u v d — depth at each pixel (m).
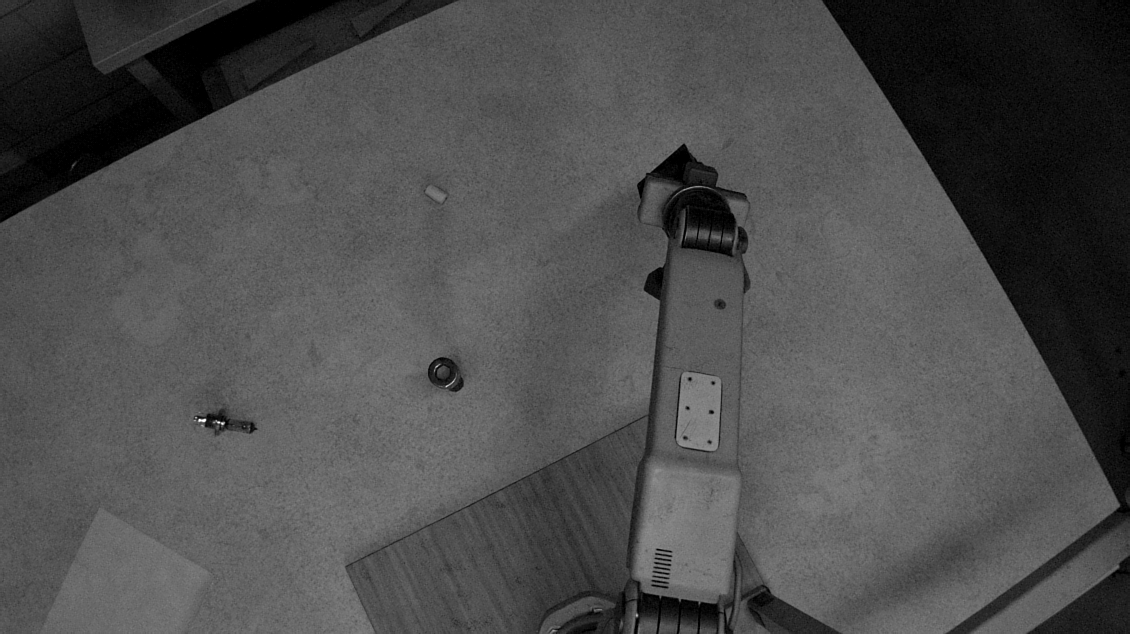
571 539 1.056
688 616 0.507
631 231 1.162
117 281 1.138
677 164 0.902
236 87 1.806
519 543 1.054
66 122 1.821
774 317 1.138
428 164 1.181
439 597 1.037
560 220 1.164
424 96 1.204
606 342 1.127
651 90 1.211
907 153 1.195
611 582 1.044
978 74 2.079
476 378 1.114
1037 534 1.074
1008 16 2.123
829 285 1.149
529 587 1.042
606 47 1.226
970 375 1.123
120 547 1.056
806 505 1.082
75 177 1.877
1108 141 2.045
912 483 1.089
